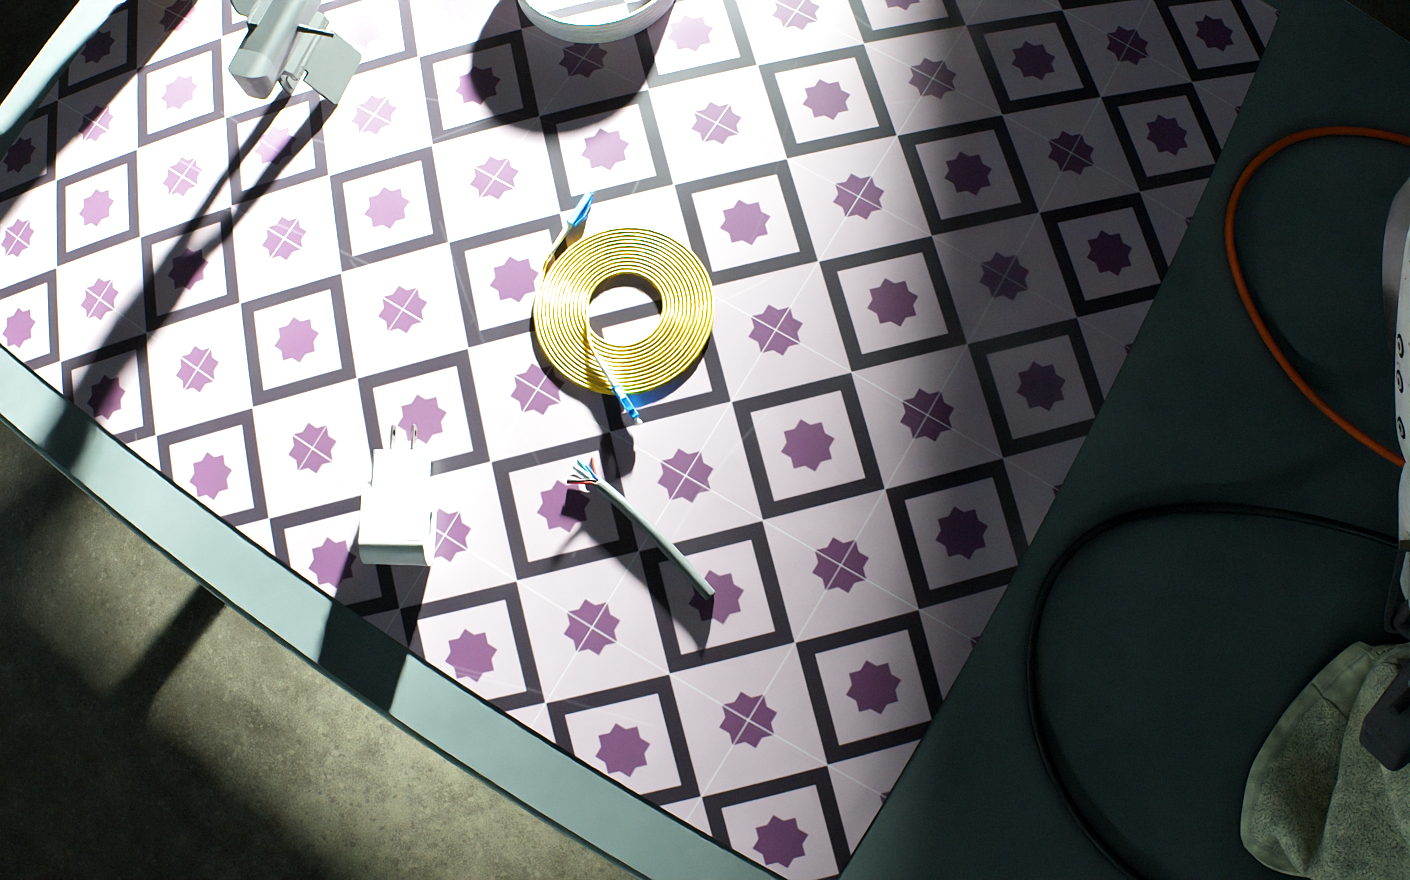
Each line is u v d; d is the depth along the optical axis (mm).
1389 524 633
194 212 686
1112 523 630
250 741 1364
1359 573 626
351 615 628
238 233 682
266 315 669
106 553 1420
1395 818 541
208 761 1357
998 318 663
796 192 682
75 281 677
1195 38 708
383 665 621
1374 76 704
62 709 1370
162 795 1346
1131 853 593
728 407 652
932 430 648
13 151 702
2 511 1434
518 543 636
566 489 643
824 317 664
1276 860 583
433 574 632
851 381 655
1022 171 685
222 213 685
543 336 661
